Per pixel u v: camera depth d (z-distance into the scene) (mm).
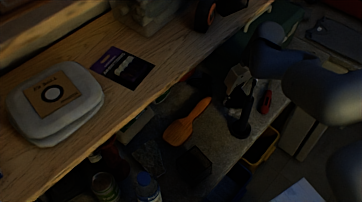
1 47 328
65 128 578
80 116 579
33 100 590
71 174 944
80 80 622
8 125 602
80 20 770
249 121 1065
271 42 730
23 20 350
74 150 567
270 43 727
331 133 2051
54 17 357
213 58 1130
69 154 563
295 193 976
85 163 982
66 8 363
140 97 637
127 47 724
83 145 573
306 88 521
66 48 725
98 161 930
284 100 1116
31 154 564
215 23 769
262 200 1796
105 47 725
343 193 423
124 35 749
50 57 709
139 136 1037
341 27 1323
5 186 529
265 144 1888
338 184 428
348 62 1220
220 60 1105
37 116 572
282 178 1872
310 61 607
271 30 744
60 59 704
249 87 1153
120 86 655
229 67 1092
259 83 1164
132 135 990
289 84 576
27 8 362
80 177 932
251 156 1956
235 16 784
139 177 717
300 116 1628
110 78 667
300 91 536
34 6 364
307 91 516
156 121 1071
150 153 950
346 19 1372
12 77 674
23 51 699
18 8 362
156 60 698
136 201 908
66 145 574
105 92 646
